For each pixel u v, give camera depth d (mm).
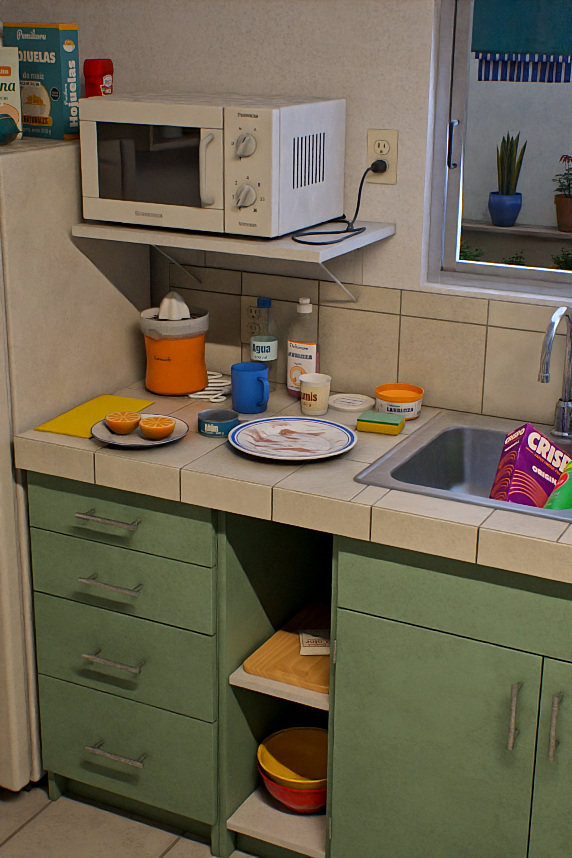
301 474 2398
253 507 2367
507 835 2352
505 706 2278
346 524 2284
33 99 2779
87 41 2968
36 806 2896
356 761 2464
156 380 2857
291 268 2888
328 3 2674
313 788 2642
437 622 2294
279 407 2800
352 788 2487
